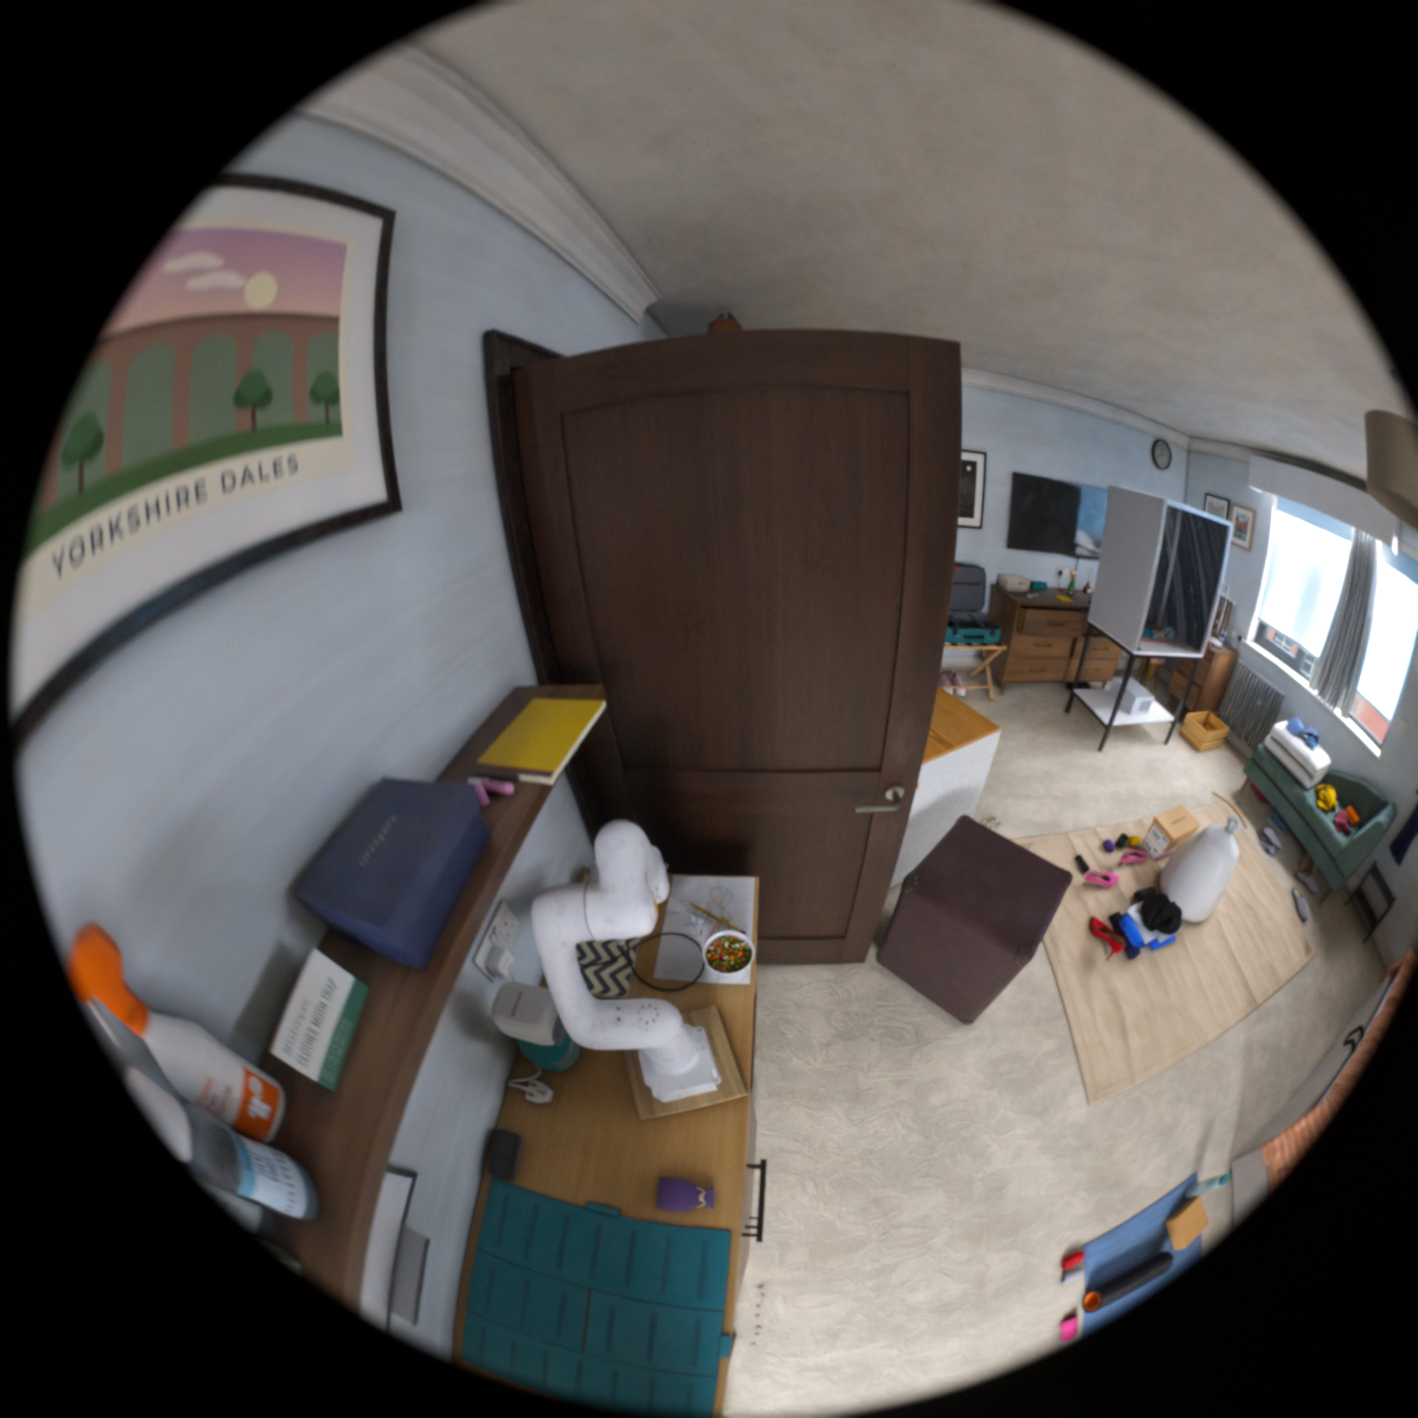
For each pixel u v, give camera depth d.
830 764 1.107
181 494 0.139
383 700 0.483
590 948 0.893
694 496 0.820
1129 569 2.160
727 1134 0.528
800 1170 0.871
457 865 0.408
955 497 0.763
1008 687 3.497
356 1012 0.247
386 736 0.486
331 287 0.218
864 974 1.558
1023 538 3.134
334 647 0.394
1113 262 0.562
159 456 0.096
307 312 0.204
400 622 0.515
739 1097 0.596
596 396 0.718
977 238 0.746
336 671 0.398
